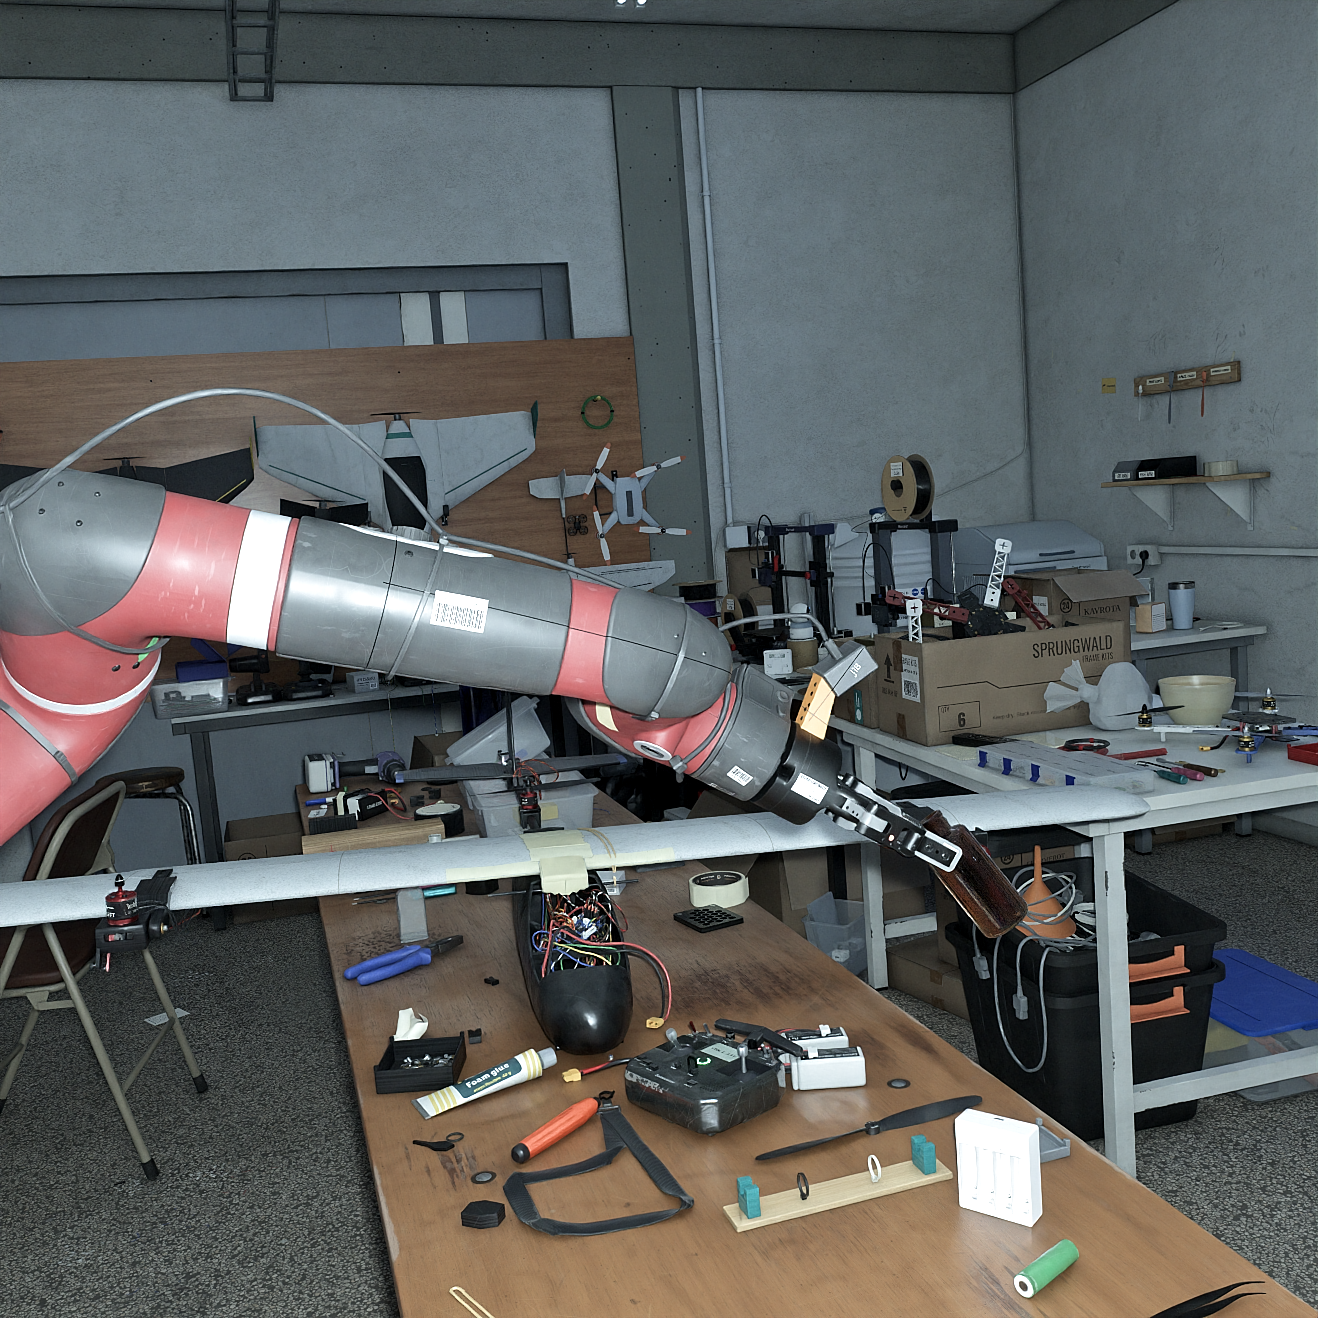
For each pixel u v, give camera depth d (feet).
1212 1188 8.088
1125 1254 3.501
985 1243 3.601
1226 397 15.406
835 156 18.021
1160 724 9.956
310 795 10.298
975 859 3.583
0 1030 12.360
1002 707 9.926
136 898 5.130
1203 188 15.388
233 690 16.181
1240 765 8.451
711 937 6.263
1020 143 18.719
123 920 5.080
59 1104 10.620
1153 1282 3.372
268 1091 10.554
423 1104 4.701
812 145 17.908
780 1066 4.488
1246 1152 8.473
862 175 18.164
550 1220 3.824
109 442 15.510
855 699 10.904
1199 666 16.358
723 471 17.904
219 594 2.677
